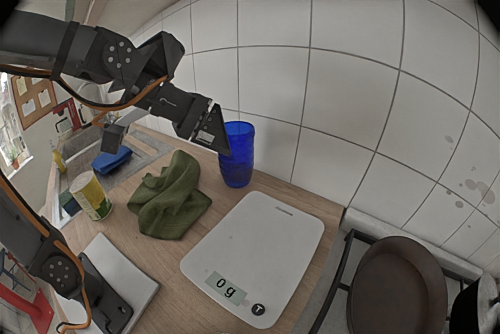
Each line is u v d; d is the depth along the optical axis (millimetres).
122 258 224
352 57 178
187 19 277
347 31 156
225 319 177
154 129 685
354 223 304
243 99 343
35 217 70
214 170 440
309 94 258
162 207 304
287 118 311
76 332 83
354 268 261
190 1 237
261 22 216
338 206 339
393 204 256
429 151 166
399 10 79
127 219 304
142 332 139
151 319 160
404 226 255
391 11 89
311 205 344
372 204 289
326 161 311
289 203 350
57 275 83
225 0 210
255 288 201
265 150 389
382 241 216
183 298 196
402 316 127
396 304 149
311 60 220
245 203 327
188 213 322
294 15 181
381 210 280
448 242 176
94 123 190
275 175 413
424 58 101
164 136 625
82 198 240
